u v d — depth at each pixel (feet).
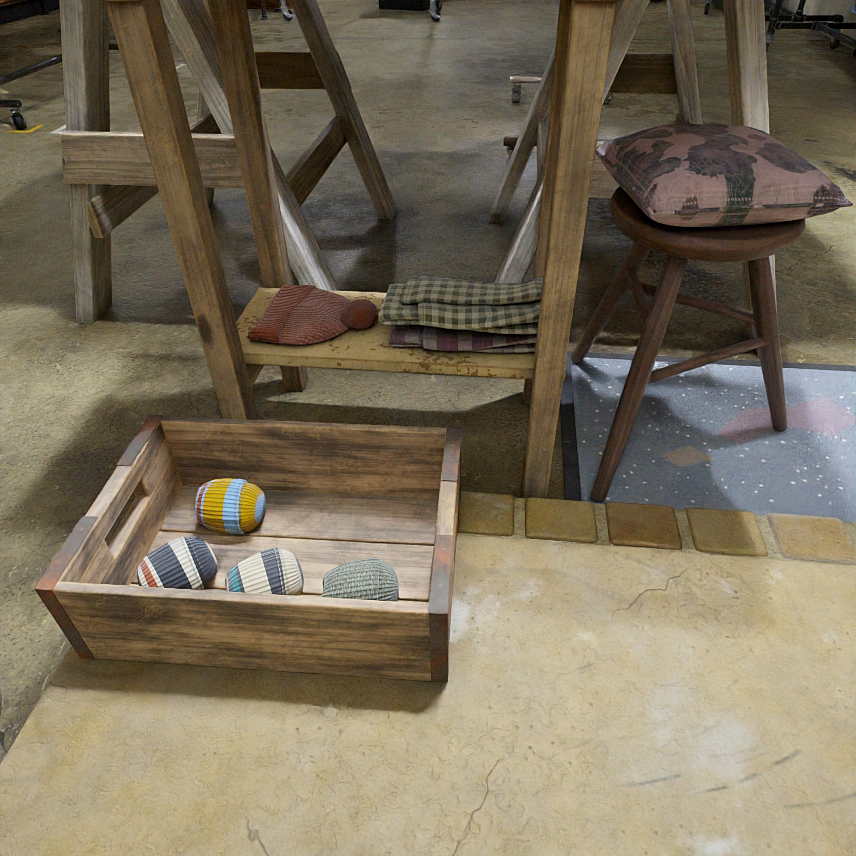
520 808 1.942
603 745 2.080
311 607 2.019
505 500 2.915
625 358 4.074
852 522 2.804
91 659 2.338
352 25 13.875
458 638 2.382
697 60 10.731
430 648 2.108
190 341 4.321
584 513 2.845
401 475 2.810
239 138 2.969
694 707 2.171
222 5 2.638
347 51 11.729
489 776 2.013
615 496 3.153
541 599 2.506
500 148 7.347
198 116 5.462
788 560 2.632
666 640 2.363
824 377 3.875
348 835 1.894
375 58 11.225
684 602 2.486
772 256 3.670
